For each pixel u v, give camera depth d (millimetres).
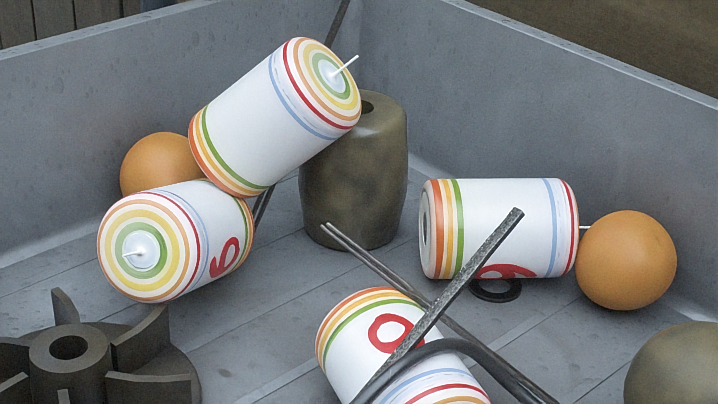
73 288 517
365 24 642
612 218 508
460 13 584
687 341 406
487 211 506
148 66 556
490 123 590
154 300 461
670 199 517
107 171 561
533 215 507
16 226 533
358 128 518
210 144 493
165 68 564
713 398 391
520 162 582
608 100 528
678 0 585
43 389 418
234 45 592
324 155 527
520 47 559
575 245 511
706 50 583
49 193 540
